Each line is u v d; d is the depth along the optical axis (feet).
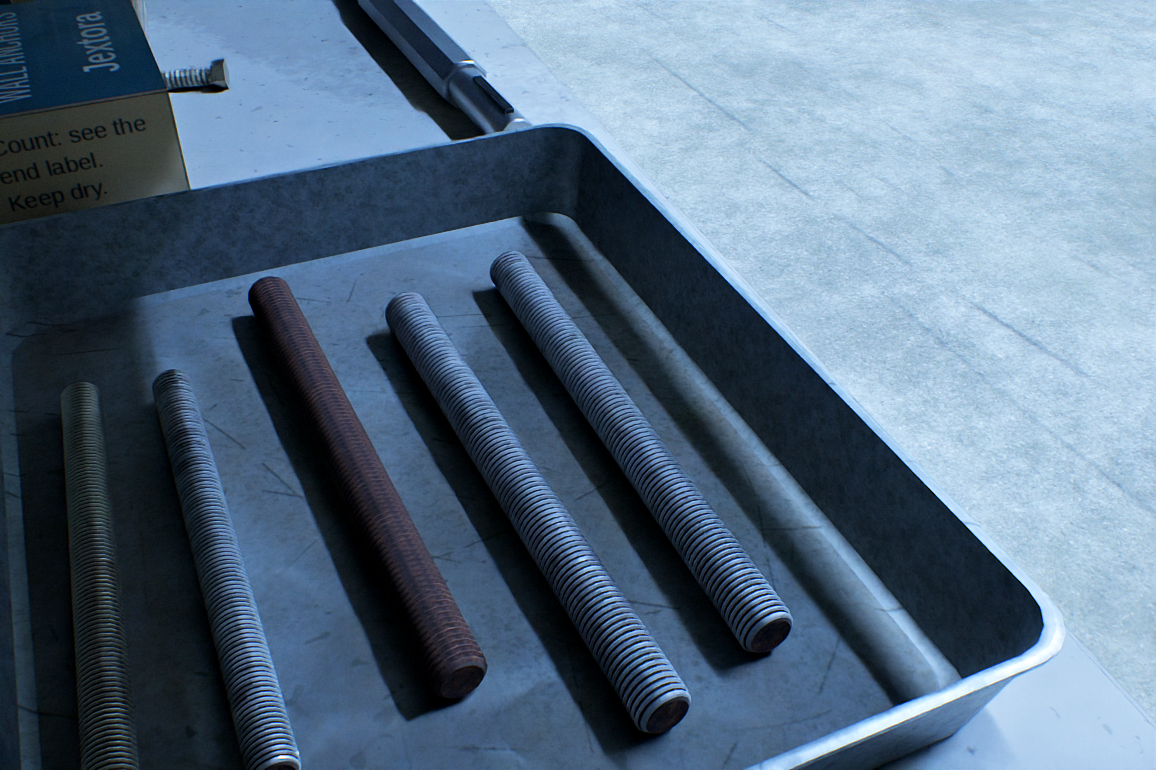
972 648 1.162
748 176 2.947
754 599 1.188
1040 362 2.330
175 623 1.232
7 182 1.742
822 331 2.408
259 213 1.727
